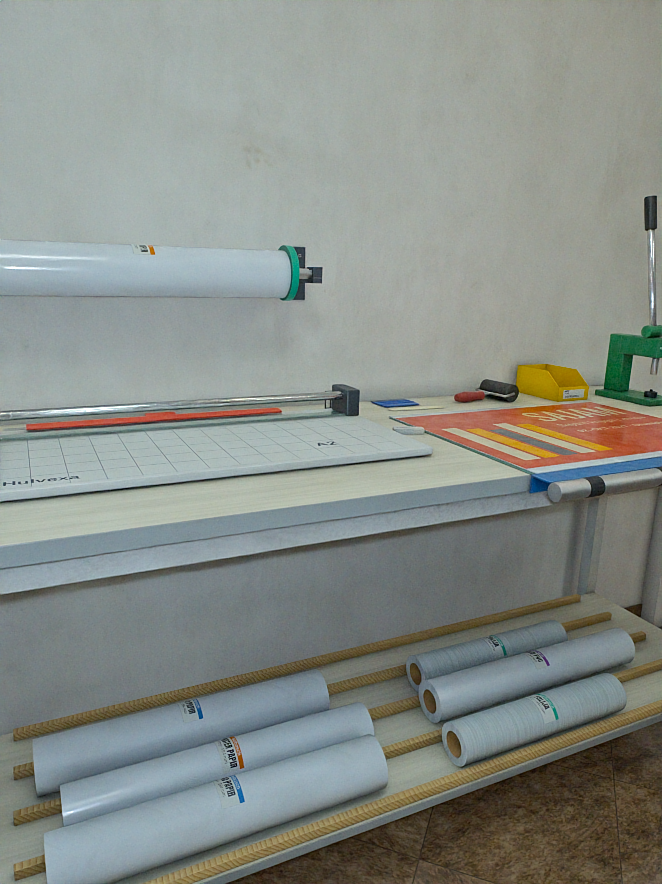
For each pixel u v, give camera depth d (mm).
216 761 1221
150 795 1160
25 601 1438
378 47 1478
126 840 1049
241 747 1251
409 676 1608
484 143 1650
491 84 1619
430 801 1257
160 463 1023
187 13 1301
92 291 1236
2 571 793
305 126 1451
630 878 1349
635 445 1266
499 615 1909
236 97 1376
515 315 1818
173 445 1131
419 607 1921
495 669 1524
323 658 1676
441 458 1155
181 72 1321
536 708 1401
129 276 1241
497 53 1606
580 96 1738
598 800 1550
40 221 1278
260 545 934
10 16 1182
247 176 1424
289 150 1449
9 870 1088
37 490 896
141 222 1355
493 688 1492
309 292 1547
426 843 1422
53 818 1193
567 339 1918
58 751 1228
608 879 1346
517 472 1082
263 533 931
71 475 954
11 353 1311
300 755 1234
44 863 1084
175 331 1437
